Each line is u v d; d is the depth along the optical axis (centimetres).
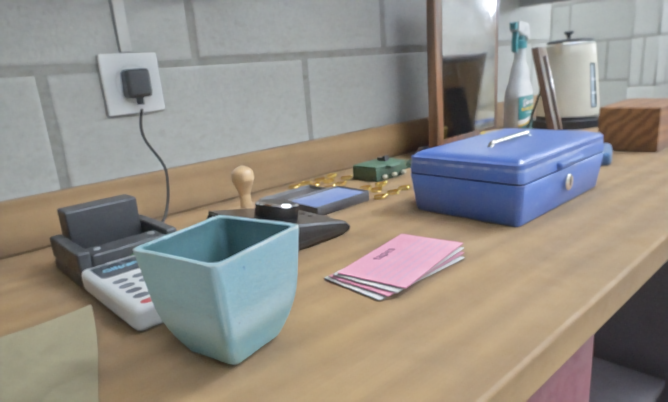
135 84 70.5
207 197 82.6
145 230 61.6
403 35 112.2
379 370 34.6
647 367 97.3
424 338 38.1
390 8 108.1
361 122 107.4
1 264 62.0
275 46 89.7
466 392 31.6
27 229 65.4
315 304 45.0
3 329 44.9
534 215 62.3
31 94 65.3
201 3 79.1
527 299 42.8
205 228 41.1
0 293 53.1
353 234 62.9
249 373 35.4
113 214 59.5
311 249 58.8
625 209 64.0
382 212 71.2
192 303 34.0
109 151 72.9
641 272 49.9
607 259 49.5
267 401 32.2
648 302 94.3
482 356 35.2
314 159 97.1
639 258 49.3
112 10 69.9
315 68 96.7
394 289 45.1
